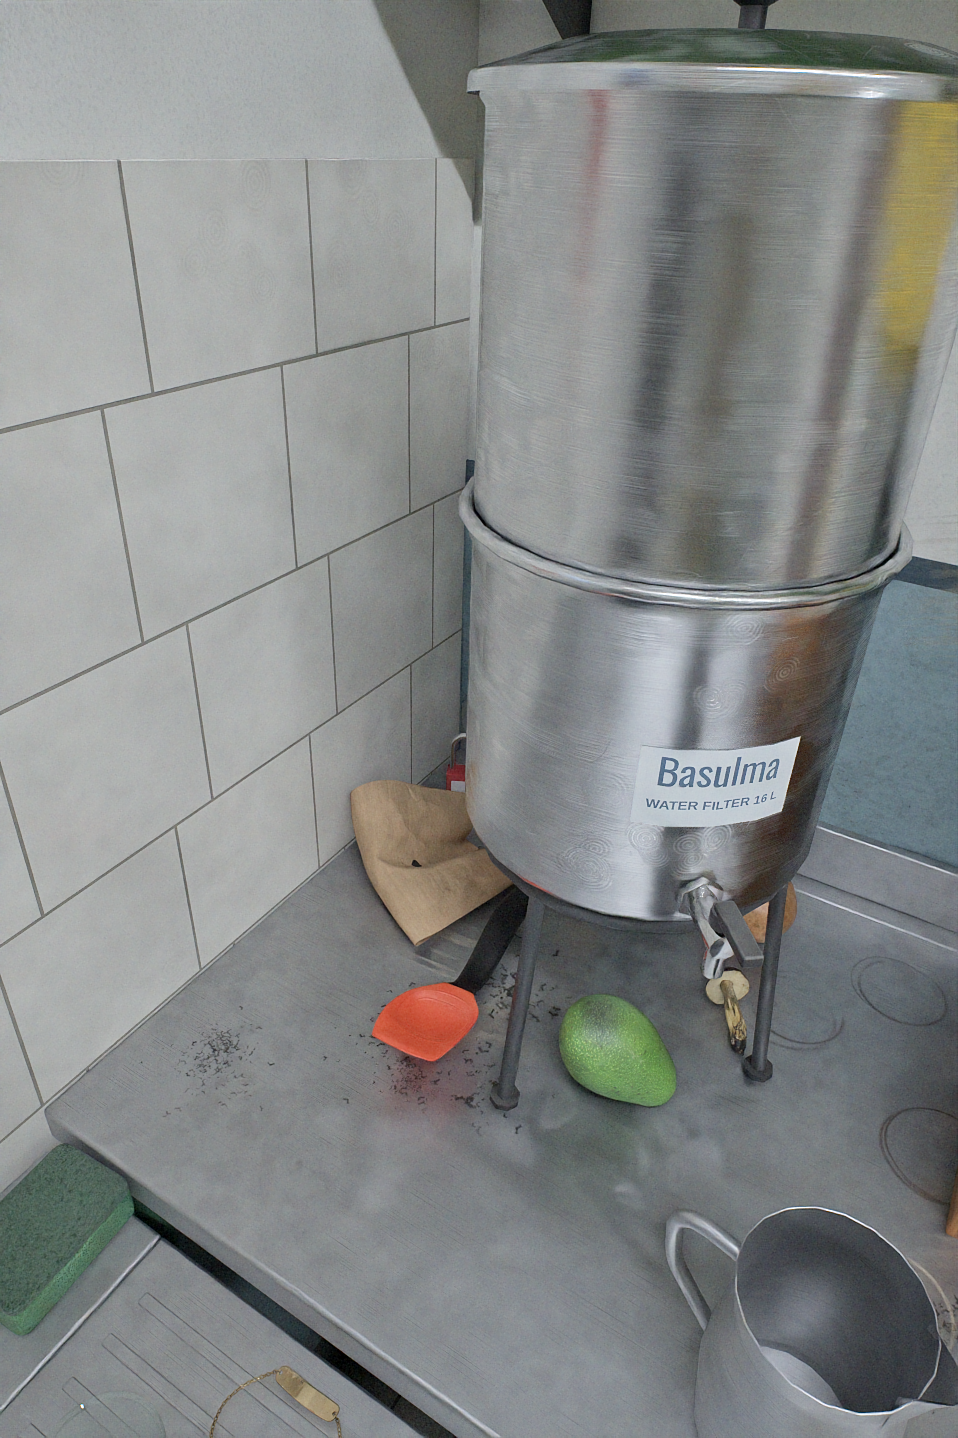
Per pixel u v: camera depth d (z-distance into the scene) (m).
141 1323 0.580
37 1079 0.648
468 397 0.869
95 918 0.649
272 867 0.814
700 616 0.443
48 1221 0.600
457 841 0.904
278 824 0.802
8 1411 0.539
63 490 0.526
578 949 0.804
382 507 0.792
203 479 0.612
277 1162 0.630
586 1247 0.589
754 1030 0.737
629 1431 0.506
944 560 0.717
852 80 0.327
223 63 0.540
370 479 0.766
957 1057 0.722
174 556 0.611
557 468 0.439
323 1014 0.736
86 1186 0.620
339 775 0.861
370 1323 0.548
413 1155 0.638
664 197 0.363
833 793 0.854
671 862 0.527
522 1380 0.525
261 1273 0.573
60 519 0.530
